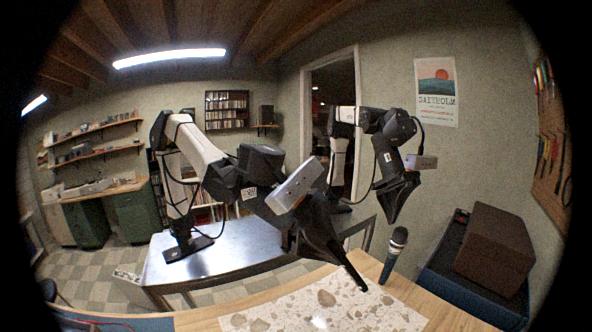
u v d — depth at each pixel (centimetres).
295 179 20.3
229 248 51.6
